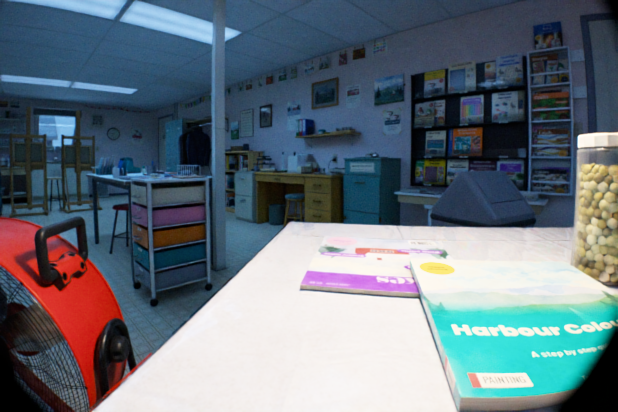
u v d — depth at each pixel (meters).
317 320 0.292
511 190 1.421
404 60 3.284
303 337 0.262
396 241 0.558
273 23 3.135
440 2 2.612
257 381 0.204
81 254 0.693
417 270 0.370
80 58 3.946
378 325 0.281
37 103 6.390
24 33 2.942
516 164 2.515
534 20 2.384
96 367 0.590
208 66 4.578
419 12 2.829
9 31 2.818
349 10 2.842
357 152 3.748
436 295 0.303
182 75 5.039
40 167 4.879
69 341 0.530
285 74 4.617
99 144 7.408
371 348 0.244
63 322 0.543
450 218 1.446
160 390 0.189
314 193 3.489
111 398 0.176
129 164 3.225
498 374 0.181
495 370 0.186
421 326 0.276
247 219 4.455
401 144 3.339
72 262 0.643
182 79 5.291
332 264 0.435
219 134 2.454
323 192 3.393
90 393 0.540
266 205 4.413
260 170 4.264
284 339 0.259
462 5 2.635
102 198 7.055
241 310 0.312
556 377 0.167
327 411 0.176
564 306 0.257
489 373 0.183
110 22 2.942
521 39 2.474
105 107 7.475
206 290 2.079
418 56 3.169
